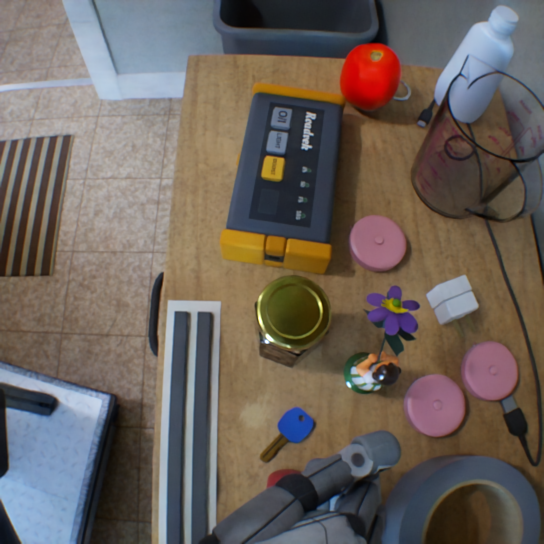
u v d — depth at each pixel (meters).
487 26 0.357
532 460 0.352
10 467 0.977
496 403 0.372
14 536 0.109
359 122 0.456
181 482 0.340
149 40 1.301
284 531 0.180
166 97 1.539
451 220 0.426
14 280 1.302
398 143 0.450
